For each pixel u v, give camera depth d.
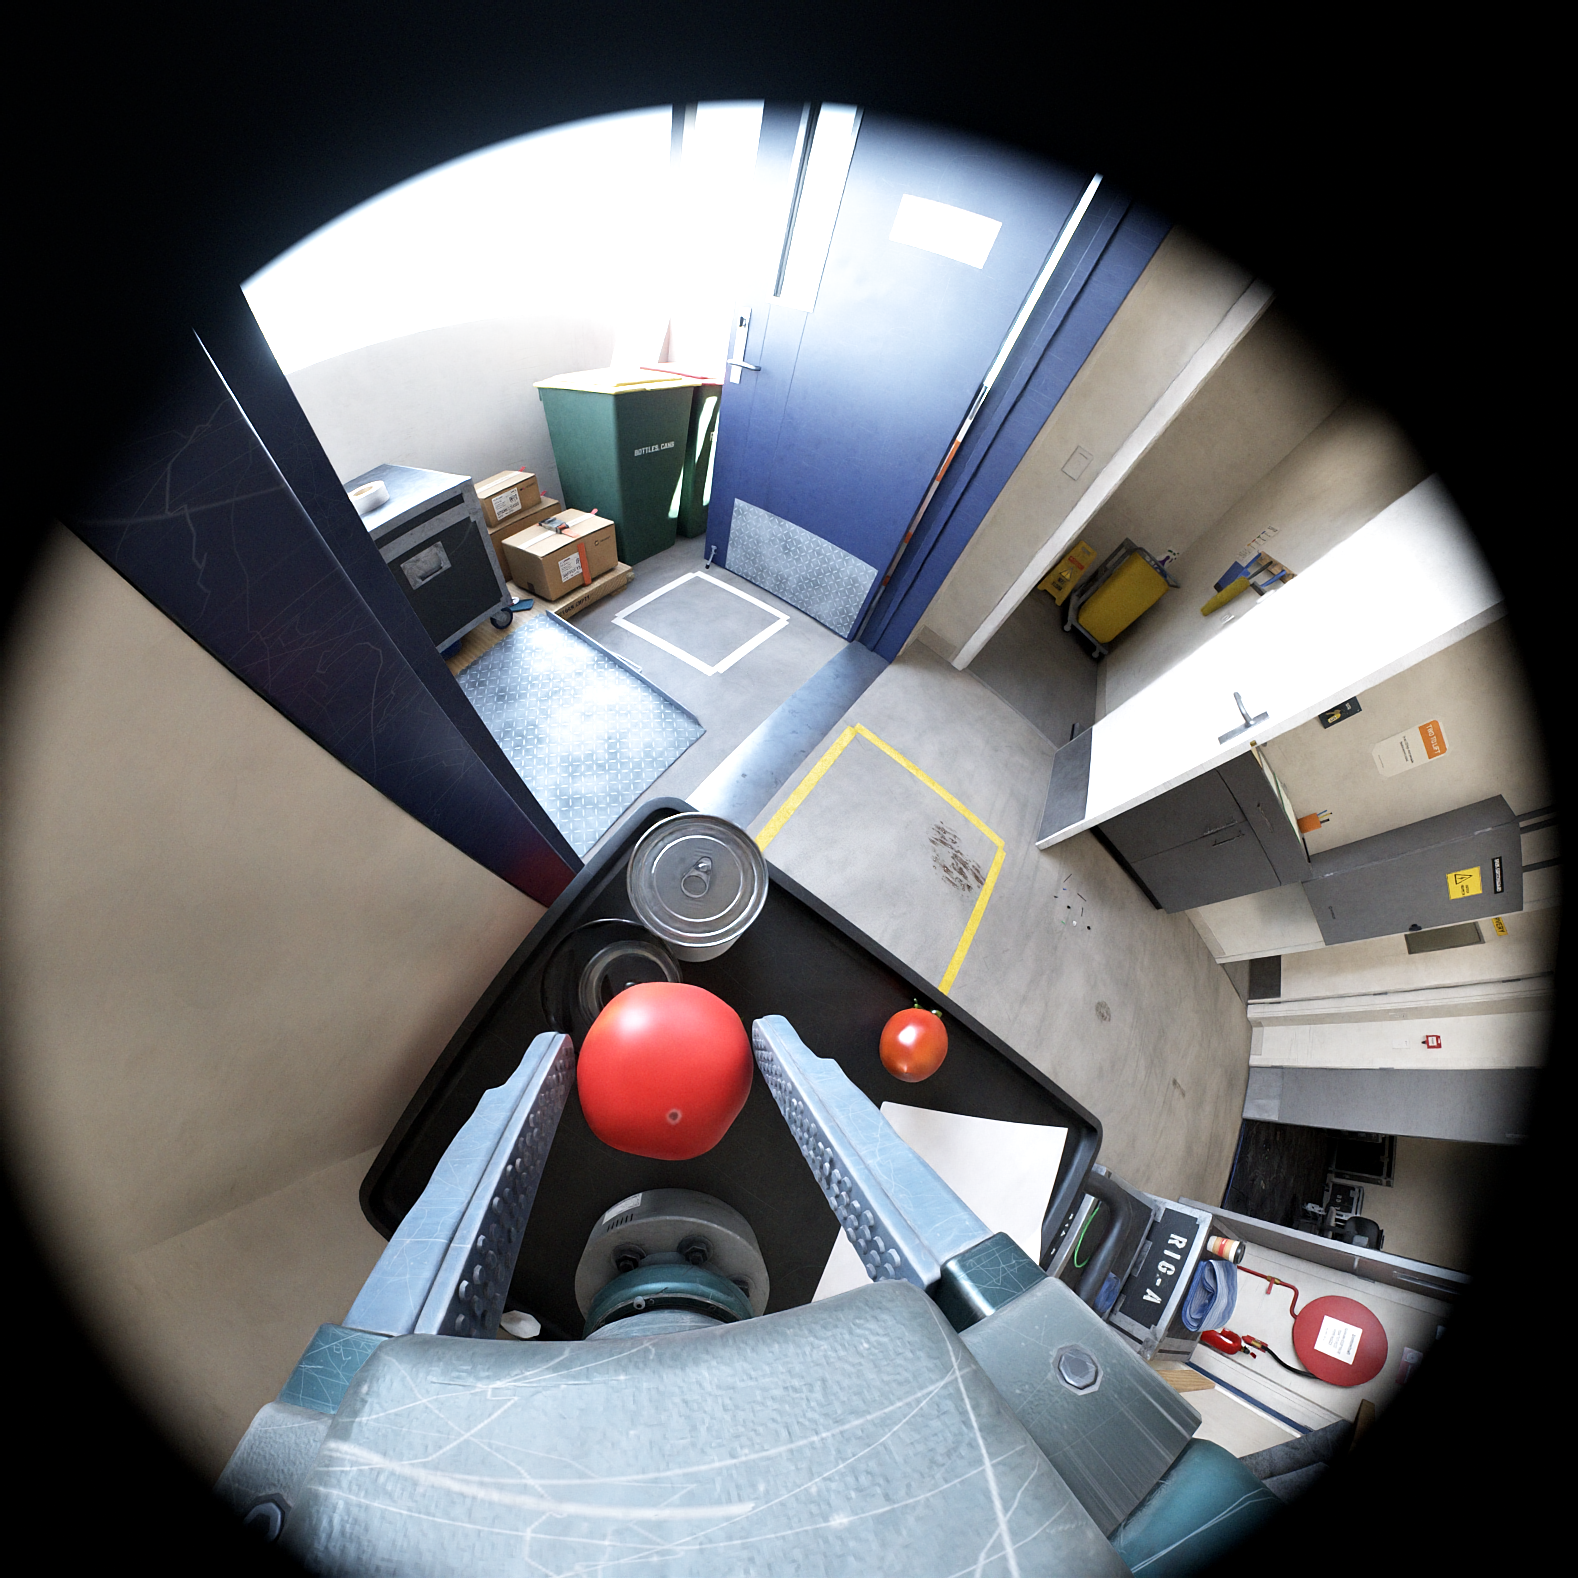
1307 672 0.406
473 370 0.533
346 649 0.078
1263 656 0.556
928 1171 0.054
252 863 0.084
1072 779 1.474
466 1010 0.328
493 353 0.519
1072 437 0.601
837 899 1.283
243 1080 0.102
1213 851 1.166
